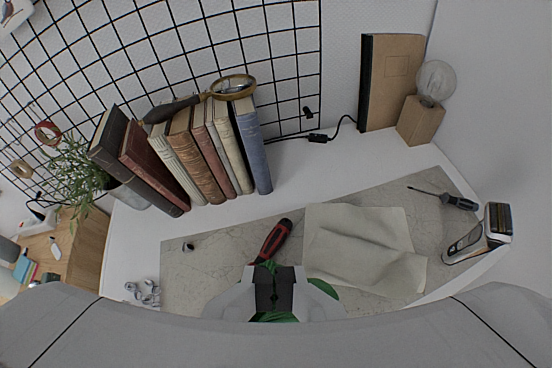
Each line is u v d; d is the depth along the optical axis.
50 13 0.172
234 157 0.339
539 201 0.192
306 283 0.082
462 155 0.374
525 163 0.216
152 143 0.279
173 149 0.294
